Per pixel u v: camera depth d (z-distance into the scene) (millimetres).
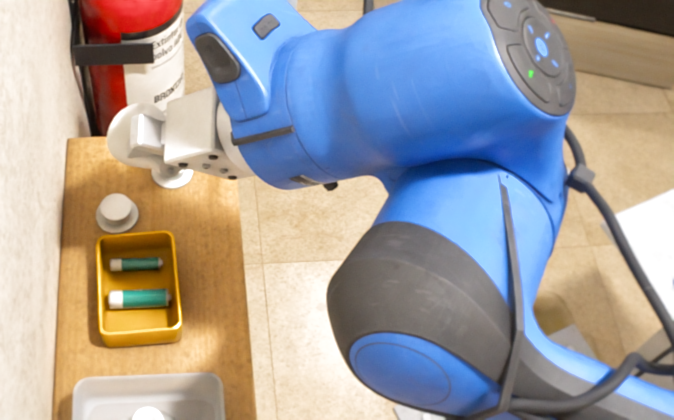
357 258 390
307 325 1735
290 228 1875
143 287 674
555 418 368
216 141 494
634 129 2099
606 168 2017
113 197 708
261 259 1824
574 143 442
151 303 652
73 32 803
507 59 359
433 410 401
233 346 649
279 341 1710
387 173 458
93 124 982
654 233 937
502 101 364
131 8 770
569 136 446
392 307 367
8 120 498
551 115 371
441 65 372
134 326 653
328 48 431
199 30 450
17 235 515
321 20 2276
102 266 679
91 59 809
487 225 389
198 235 708
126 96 873
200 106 507
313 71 430
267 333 1720
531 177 412
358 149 427
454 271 364
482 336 357
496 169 416
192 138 507
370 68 398
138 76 846
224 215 721
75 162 748
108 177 739
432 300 359
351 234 1872
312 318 1745
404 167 448
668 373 376
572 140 444
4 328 464
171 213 720
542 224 412
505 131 378
